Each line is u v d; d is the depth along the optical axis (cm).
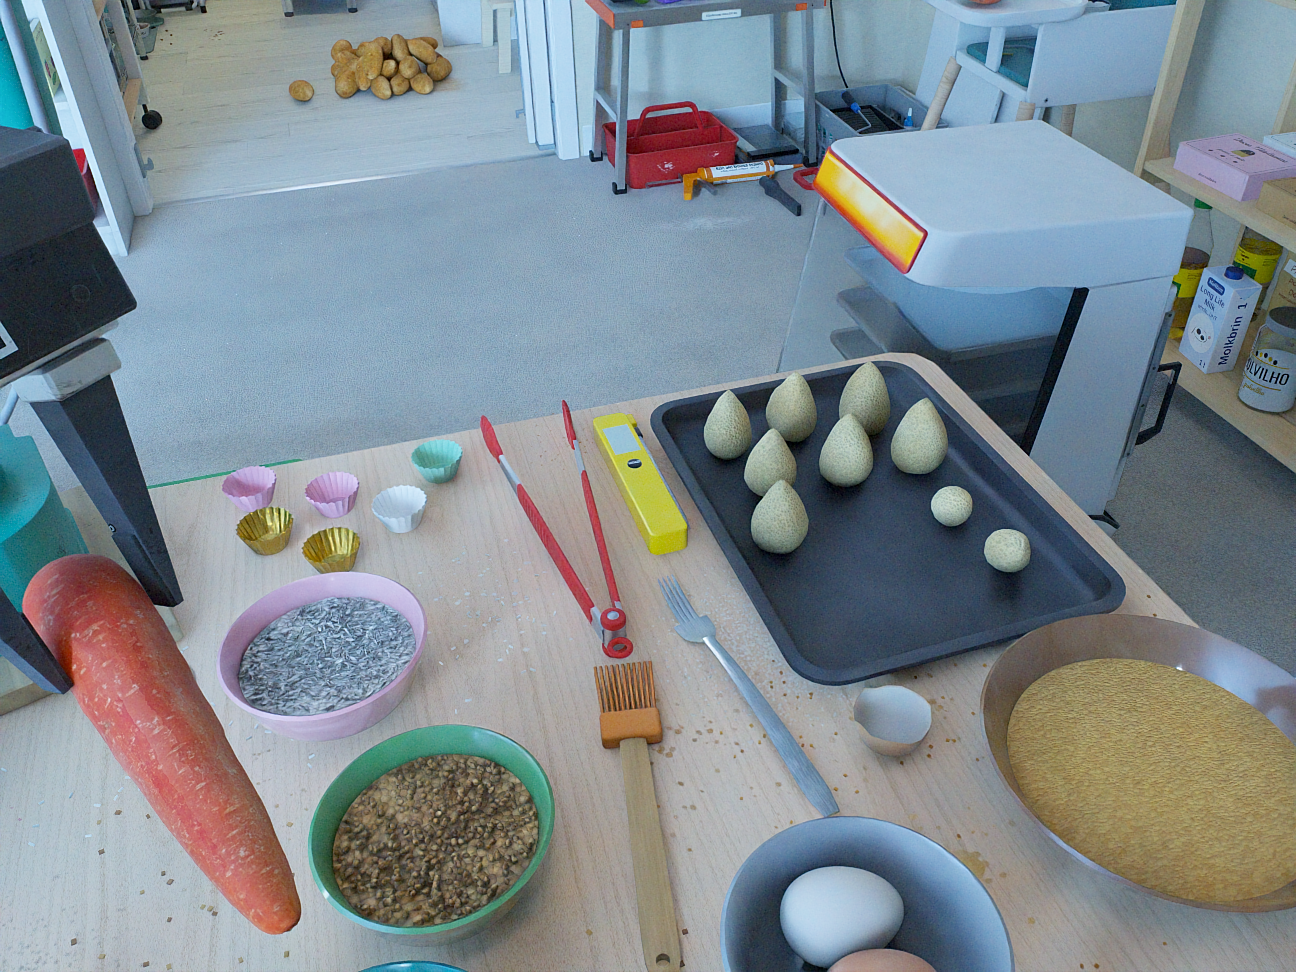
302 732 59.1
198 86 404.6
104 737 37.3
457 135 357.2
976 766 60.7
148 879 56.2
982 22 204.6
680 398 91.3
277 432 221.6
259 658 63.2
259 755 62.4
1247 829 54.2
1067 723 59.7
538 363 241.0
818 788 59.3
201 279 277.5
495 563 75.2
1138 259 138.5
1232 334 204.7
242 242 294.7
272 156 345.6
